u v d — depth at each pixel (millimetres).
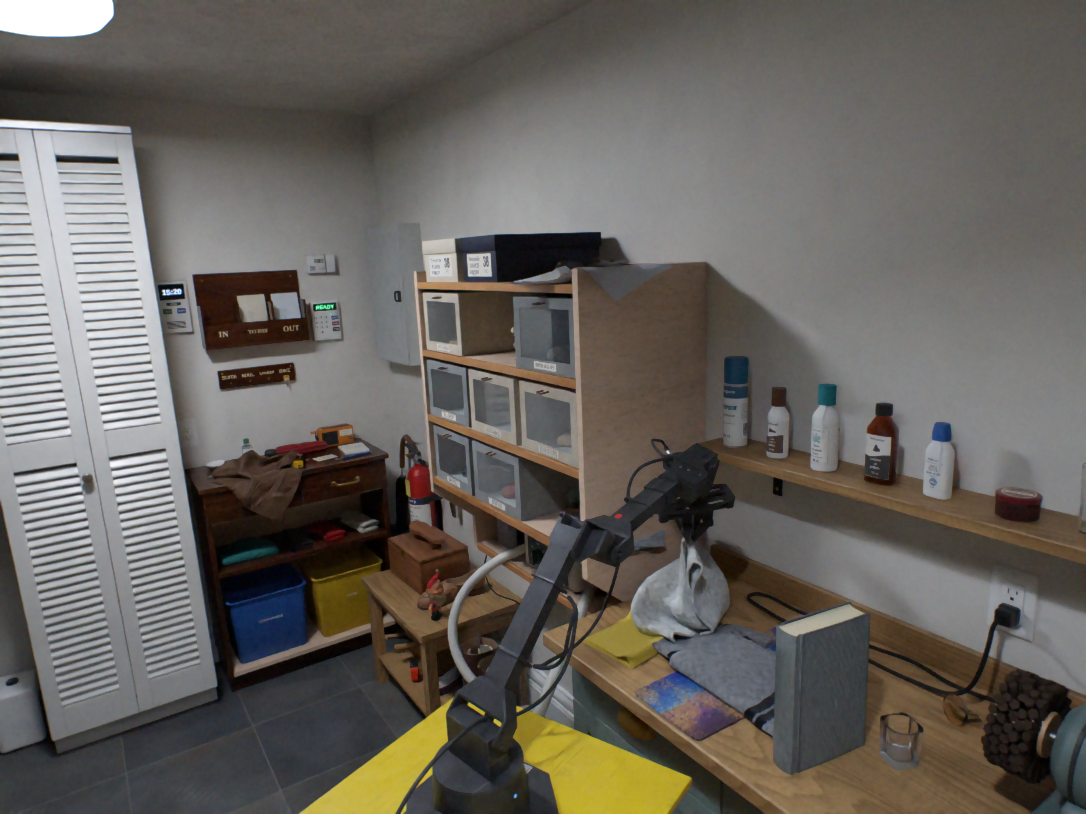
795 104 1359
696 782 1218
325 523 3095
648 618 1443
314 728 2581
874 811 967
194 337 2825
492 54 2201
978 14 1079
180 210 2731
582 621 1500
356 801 1012
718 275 1583
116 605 2485
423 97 2627
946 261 1173
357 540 2986
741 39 1438
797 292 1419
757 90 1425
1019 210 1073
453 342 2048
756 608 1523
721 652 1312
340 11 1784
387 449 3354
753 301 1513
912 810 966
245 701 2760
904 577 1321
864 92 1244
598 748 1099
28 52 2001
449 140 2513
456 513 2952
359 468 2921
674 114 1618
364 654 3056
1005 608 1157
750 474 1594
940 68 1135
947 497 1154
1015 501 1048
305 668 2969
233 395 2939
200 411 2878
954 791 996
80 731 2482
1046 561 1117
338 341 3147
